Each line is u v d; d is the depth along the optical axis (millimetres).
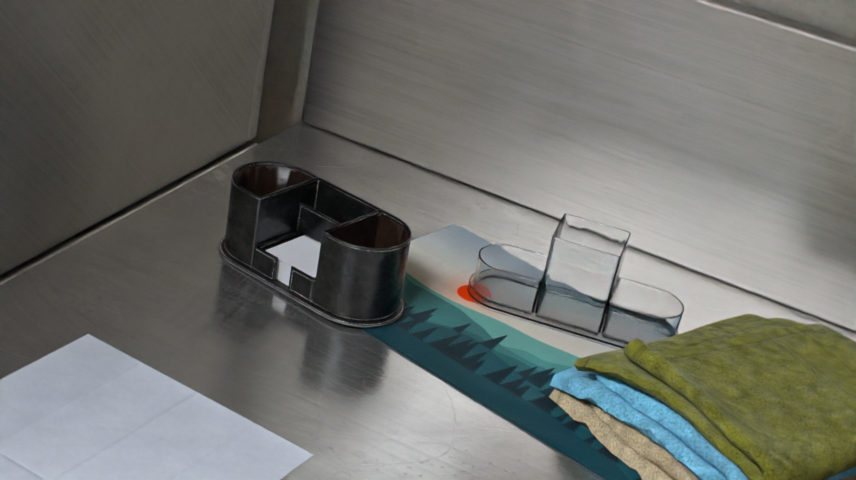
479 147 1183
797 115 1060
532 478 873
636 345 907
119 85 1004
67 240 1021
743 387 908
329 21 1205
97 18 955
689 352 933
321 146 1217
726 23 1060
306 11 1242
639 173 1129
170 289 985
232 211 1020
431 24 1165
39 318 929
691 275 1132
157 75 1042
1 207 935
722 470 848
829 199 1071
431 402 923
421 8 1164
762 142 1078
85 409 856
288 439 865
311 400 903
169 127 1080
